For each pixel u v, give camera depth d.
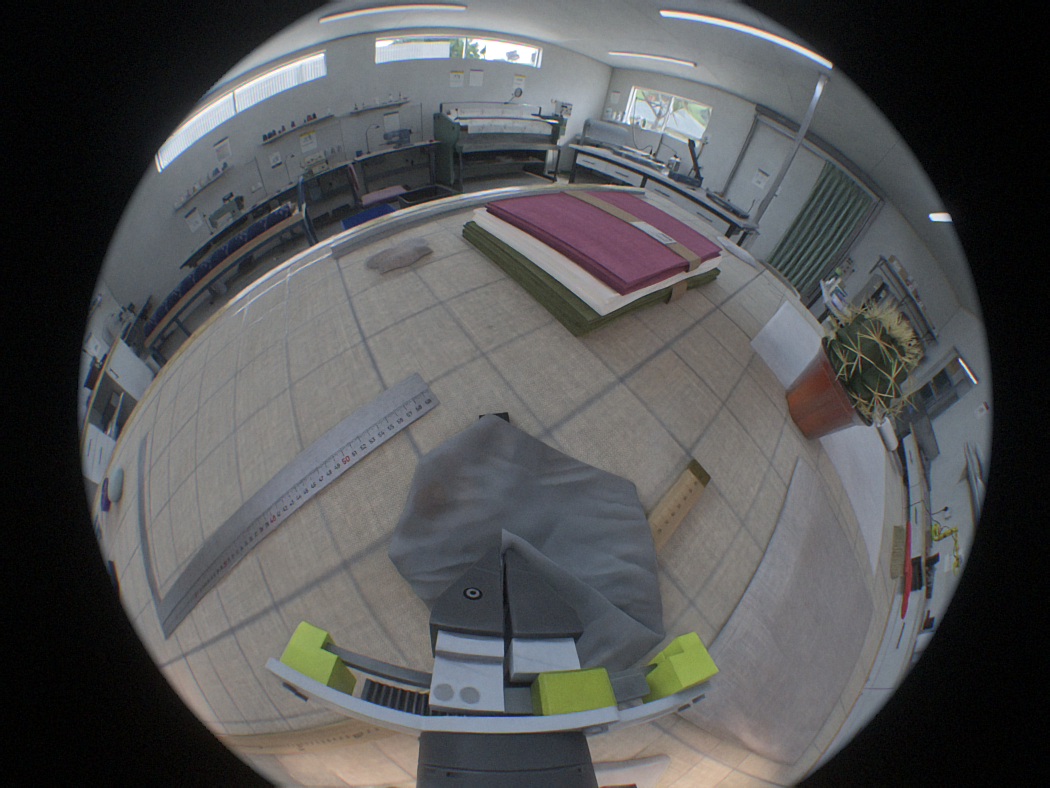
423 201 1.401
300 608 0.115
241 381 0.196
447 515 0.172
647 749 0.081
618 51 1.196
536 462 0.199
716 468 0.221
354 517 0.163
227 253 0.620
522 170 3.554
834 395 0.191
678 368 0.277
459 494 0.178
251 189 1.085
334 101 0.960
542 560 0.140
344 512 0.163
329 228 2.126
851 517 0.203
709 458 0.225
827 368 0.196
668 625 0.149
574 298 0.270
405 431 0.203
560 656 0.063
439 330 0.259
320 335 0.241
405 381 0.223
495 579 0.097
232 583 0.098
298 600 0.118
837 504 0.213
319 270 0.304
